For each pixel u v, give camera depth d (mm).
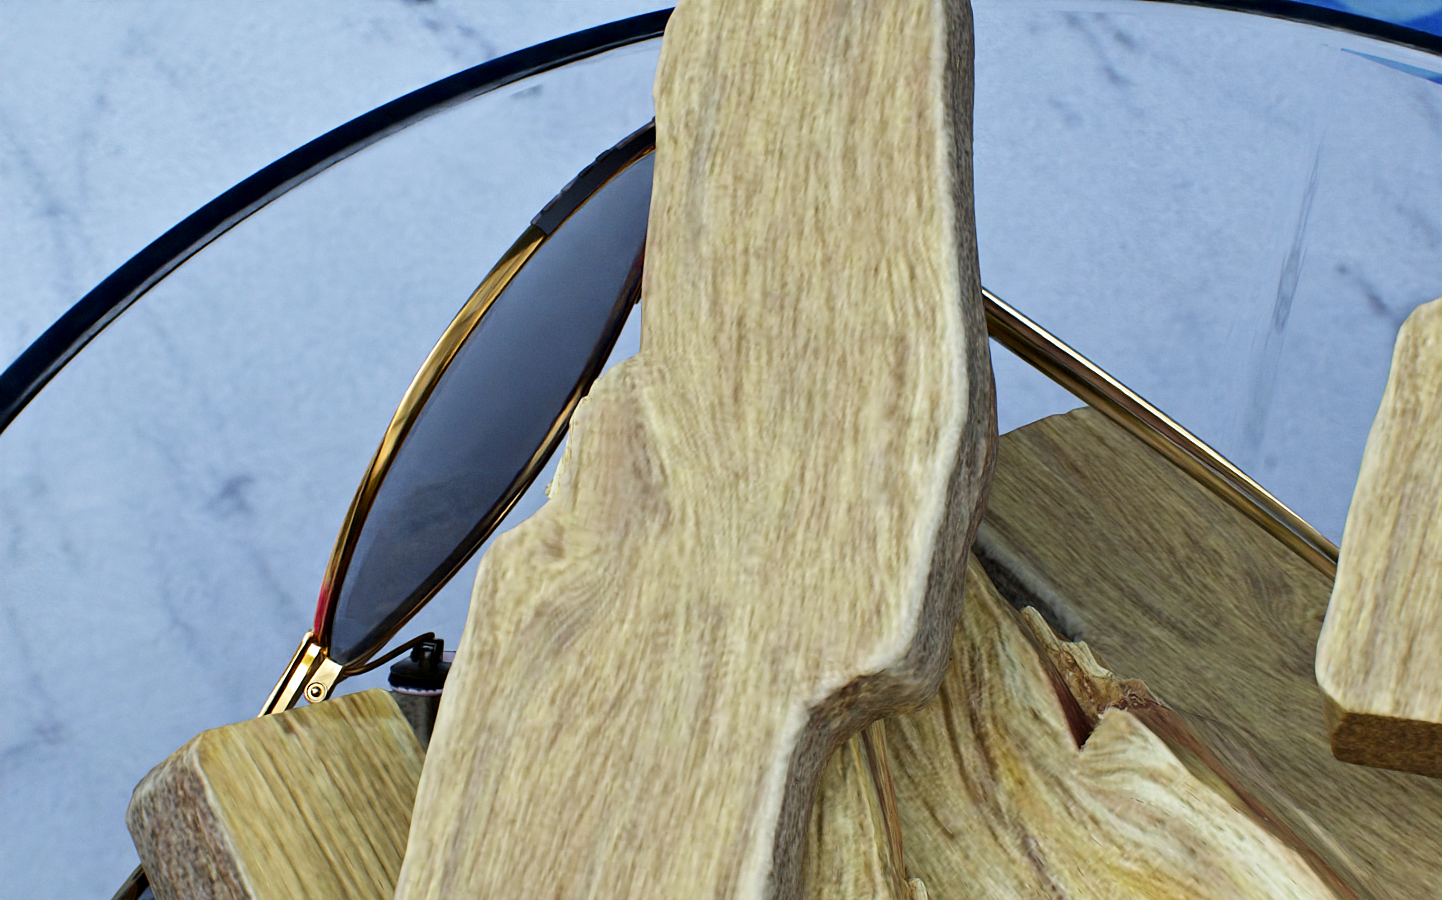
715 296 359
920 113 362
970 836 372
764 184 362
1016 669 375
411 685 388
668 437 356
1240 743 377
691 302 360
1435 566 358
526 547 355
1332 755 389
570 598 352
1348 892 356
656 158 367
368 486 369
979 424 357
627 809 345
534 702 350
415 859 347
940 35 365
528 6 526
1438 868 377
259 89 515
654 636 350
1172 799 363
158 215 502
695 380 357
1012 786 372
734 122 365
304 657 379
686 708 347
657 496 354
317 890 355
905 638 348
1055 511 414
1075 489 418
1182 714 375
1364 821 381
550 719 349
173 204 504
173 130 510
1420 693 352
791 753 346
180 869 355
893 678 349
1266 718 392
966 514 355
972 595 381
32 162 506
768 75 366
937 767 376
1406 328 368
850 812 358
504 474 407
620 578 352
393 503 381
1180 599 405
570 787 347
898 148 361
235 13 522
